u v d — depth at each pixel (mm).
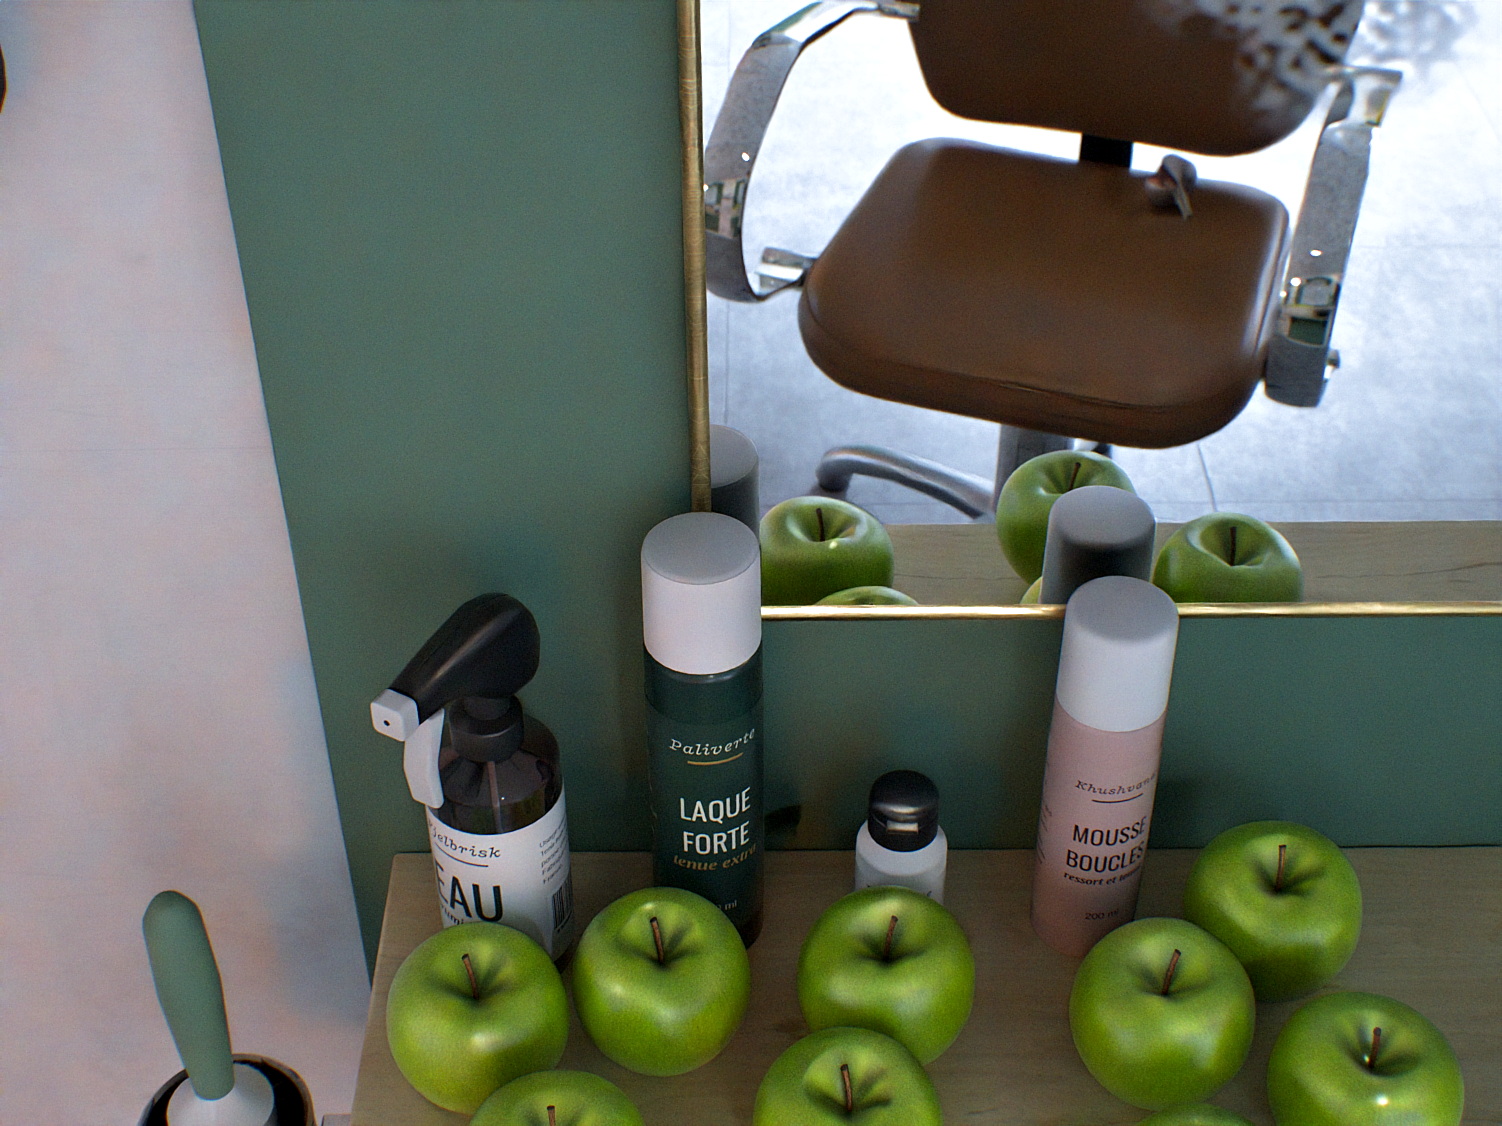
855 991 924
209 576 999
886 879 984
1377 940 1035
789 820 1073
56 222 880
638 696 1020
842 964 933
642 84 819
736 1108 963
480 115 828
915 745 1040
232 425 945
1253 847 982
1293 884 978
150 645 1026
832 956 938
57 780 1083
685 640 899
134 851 1116
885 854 983
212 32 806
